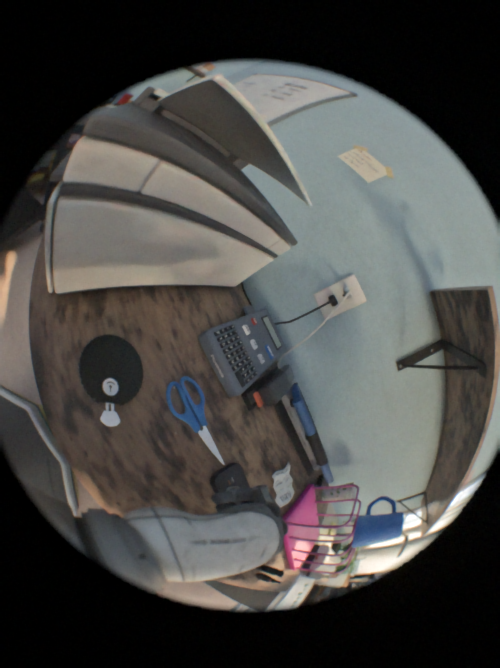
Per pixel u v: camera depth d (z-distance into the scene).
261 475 0.236
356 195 0.257
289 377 0.330
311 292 0.381
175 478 0.138
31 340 0.063
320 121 0.188
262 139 0.094
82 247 0.080
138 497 0.092
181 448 0.166
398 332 0.286
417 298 0.244
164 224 0.122
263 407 0.321
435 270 0.198
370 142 0.154
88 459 0.076
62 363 0.093
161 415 0.167
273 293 0.432
